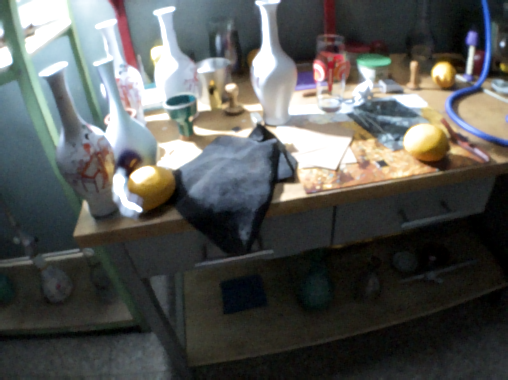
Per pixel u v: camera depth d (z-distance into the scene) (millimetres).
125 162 641
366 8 1091
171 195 639
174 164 746
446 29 1159
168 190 617
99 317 1276
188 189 647
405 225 686
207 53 1129
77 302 1335
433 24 1143
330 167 674
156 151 680
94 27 1003
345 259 1318
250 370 1179
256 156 680
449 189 705
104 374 1188
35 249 1207
